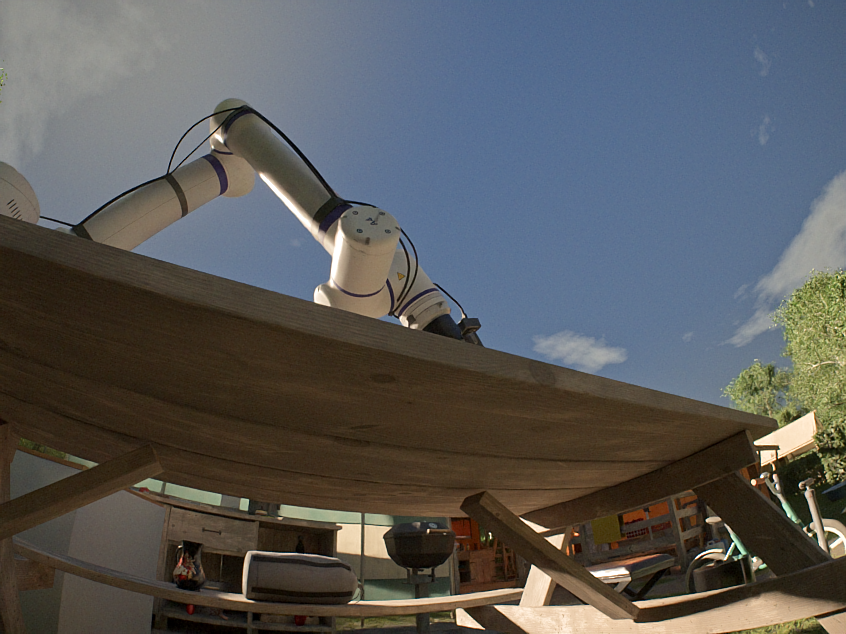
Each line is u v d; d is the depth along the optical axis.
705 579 1.151
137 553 1.195
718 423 0.485
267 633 1.922
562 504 0.926
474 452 0.458
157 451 0.476
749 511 0.506
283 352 0.252
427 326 0.712
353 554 2.954
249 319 0.221
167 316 0.214
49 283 0.178
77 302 0.196
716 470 0.581
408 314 0.717
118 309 0.205
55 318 0.208
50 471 0.893
